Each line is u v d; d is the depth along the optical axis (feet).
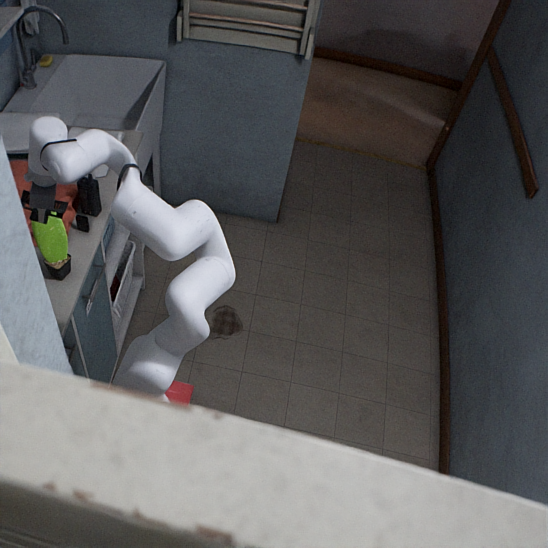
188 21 5.554
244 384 7.698
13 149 5.191
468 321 6.923
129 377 3.724
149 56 6.347
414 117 10.015
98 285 5.188
